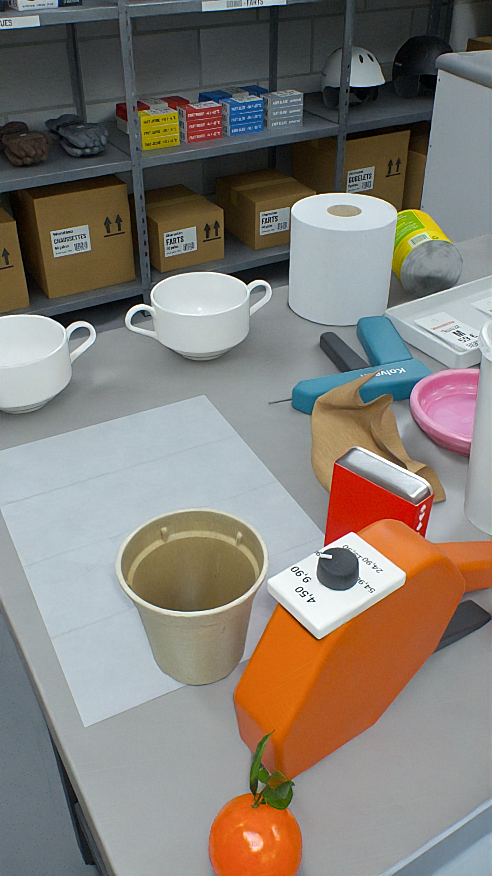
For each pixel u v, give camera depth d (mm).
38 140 2490
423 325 893
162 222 2780
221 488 669
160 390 796
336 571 395
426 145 3279
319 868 416
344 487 549
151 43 2874
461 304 942
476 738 478
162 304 858
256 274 3155
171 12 2364
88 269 2722
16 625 551
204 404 774
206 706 497
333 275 868
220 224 2905
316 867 417
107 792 451
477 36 3574
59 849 1314
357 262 859
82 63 2791
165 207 2898
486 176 2086
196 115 2654
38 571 592
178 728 484
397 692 478
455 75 2122
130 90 2418
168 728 484
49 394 739
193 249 2899
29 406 740
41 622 553
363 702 454
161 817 439
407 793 450
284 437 730
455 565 455
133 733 482
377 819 438
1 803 1379
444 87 2179
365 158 3075
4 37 2627
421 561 420
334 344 832
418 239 925
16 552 609
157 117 2590
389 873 376
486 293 966
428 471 651
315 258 866
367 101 3131
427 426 697
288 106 2808
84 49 2771
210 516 520
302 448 716
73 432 737
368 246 851
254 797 398
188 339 799
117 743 476
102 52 2806
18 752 1458
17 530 628
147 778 458
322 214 875
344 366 802
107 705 497
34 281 2831
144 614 476
